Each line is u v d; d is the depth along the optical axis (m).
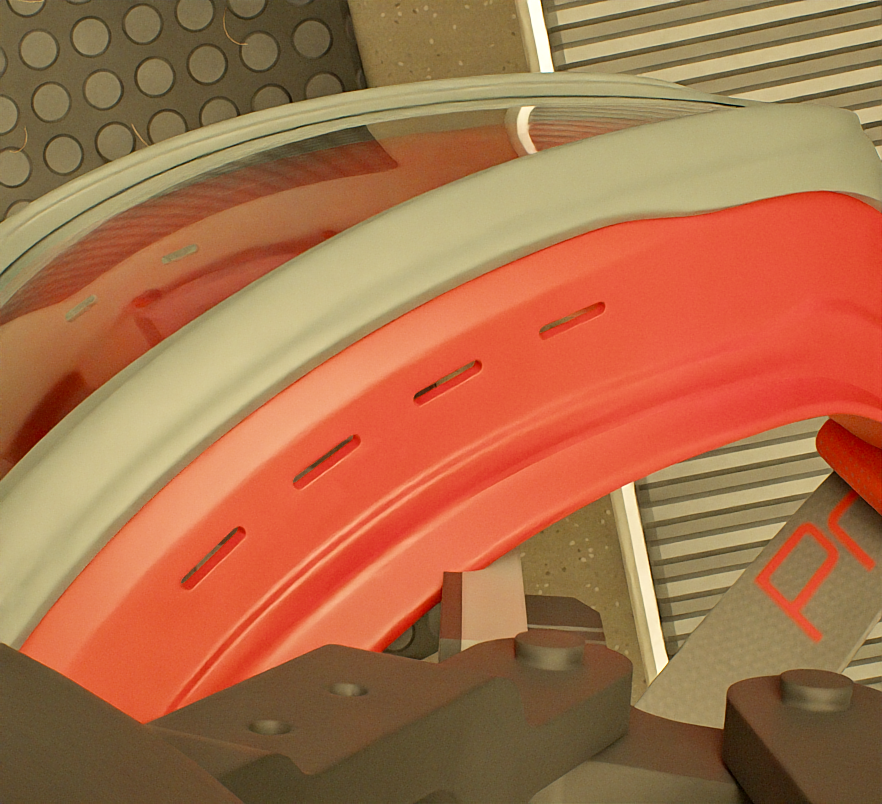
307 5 1.187
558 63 0.356
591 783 0.158
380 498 0.192
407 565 0.192
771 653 0.260
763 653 0.260
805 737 0.149
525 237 0.193
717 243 0.203
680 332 0.203
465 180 0.194
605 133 0.202
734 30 0.353
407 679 0.139
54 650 0.183
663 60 0.354
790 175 0.205
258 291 0.188
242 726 0.128
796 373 0.213
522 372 0.195
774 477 0.356
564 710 0.152
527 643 0.162
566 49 0.355
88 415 0.184
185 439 0.184
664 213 0.199
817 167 0.207
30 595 0.181
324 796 0.122
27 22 1.196
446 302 0.192
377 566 0.192
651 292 0.200
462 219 0.193
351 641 0.190
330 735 0.127
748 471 0.356
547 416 0.197
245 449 0.187
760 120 0.205
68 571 0.182
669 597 0.357
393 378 0.190
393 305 0.189
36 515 0.182
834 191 0.210
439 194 0.193
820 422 0.355
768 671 0.259
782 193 0.205
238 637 0.187
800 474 0.355
